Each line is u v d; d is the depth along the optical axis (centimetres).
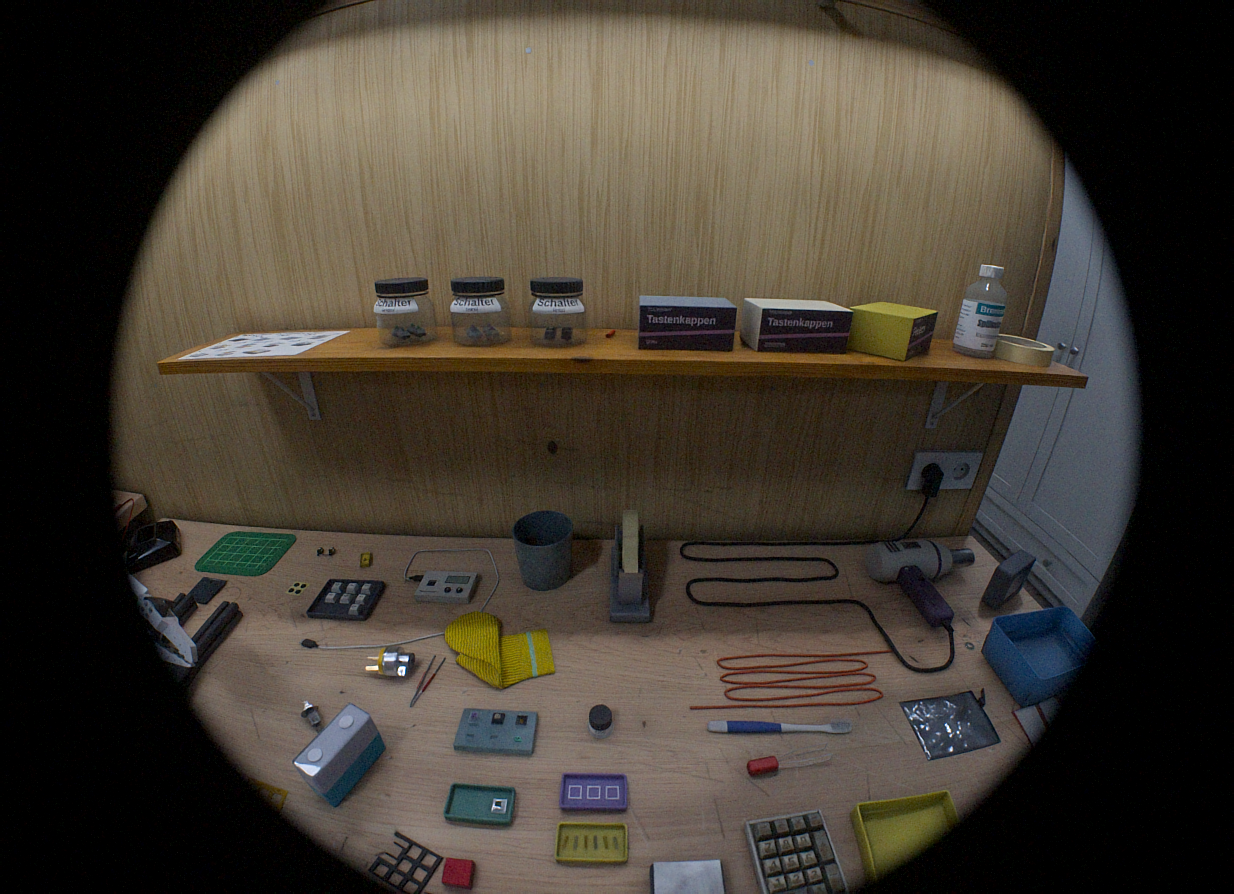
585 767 49.7
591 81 59.4
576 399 78.8
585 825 43.0
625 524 72.8
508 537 90.8
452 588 74.1
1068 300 161.5
